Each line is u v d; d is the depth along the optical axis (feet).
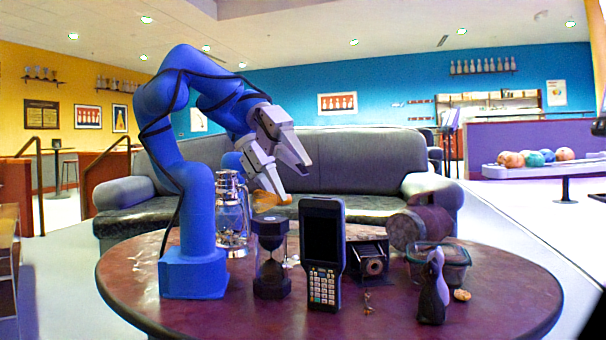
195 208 2.371
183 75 2.352
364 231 3.724
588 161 10.517
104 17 19.317
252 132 3.300
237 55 30.000
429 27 23.000
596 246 6.332
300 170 2.317
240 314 2.058
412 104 30.951
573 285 4.941
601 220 8.051
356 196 7.233
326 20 21.347
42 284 6.327
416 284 2.326
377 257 2.404
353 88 32.940
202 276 2.295
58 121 26.216
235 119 2.806
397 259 2.836
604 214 8.536
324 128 7.880
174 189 2.538
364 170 7.399
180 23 21.029
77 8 17.672
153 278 2.639
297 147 2.341
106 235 6.330
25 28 20.117
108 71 31.585
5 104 22.121
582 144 15.327
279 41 25.897
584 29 21.942
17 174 9.675
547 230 8.060
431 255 2.029
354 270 2.625
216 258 2.386
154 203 7.223
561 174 10.306
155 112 2.415
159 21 20.499
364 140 7.481
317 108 34.214
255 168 3.201
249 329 1.883
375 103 32.173
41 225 9.683
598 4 15.106
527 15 19.894
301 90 34.843
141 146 34.954
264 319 1.989
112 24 20.605
